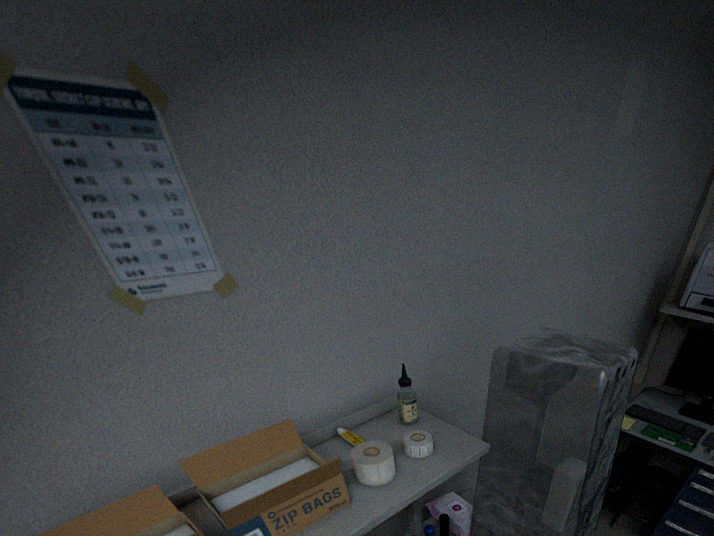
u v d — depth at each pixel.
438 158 0.689
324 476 0.558
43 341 0.440
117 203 0.428
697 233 1.818
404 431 0.812
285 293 0.610
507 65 0.698
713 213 1.753
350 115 0.553
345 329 0.724
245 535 0.518
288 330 0.644
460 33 0.609
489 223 0.860
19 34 0.336
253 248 0.547
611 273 1.450
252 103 0.470
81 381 0.482
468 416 1.205
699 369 1.986
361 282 0.699
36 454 0.485
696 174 1.574
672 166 1.380
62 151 0.383
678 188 1.512
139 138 0.416
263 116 0.483
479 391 1.180
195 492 0.627
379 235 0.679
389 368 0.856
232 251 0.530
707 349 1.918
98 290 0.452
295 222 0.570
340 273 0.661
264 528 0.536
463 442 0.788
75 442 0.508
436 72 0.612
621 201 1.238
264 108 0.480
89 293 0.448
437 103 0.638
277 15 0.448
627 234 1.386
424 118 0.634
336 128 0.549
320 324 0.681
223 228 0.510
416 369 0.922
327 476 0.565
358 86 0.543
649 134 1.162
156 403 0.554
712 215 1.759
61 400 0.477
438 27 0.581
